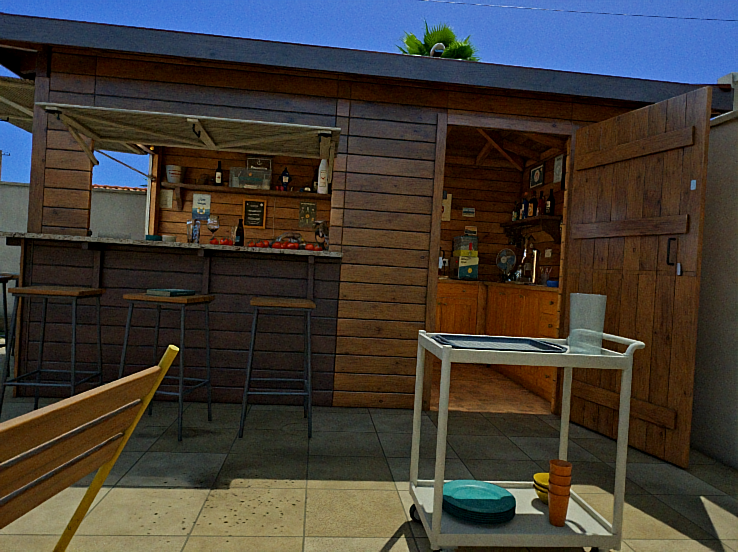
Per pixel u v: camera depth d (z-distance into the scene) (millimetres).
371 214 3585
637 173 3119
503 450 2882
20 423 517
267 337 3523
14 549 1649
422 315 3630
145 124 2995
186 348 3475
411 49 16873
